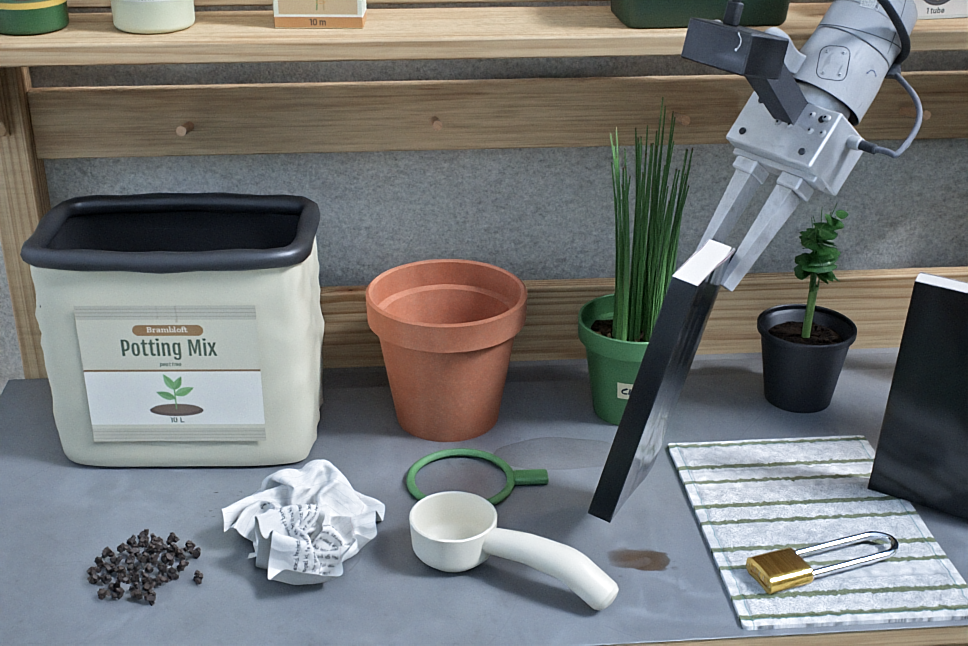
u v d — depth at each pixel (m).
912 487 1.137
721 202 1.079
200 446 1.181
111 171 1.318
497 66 1.304
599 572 1.002
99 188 1.325
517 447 1.235
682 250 1.416
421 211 1.368
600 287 1.366
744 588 1.032
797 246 1.426
